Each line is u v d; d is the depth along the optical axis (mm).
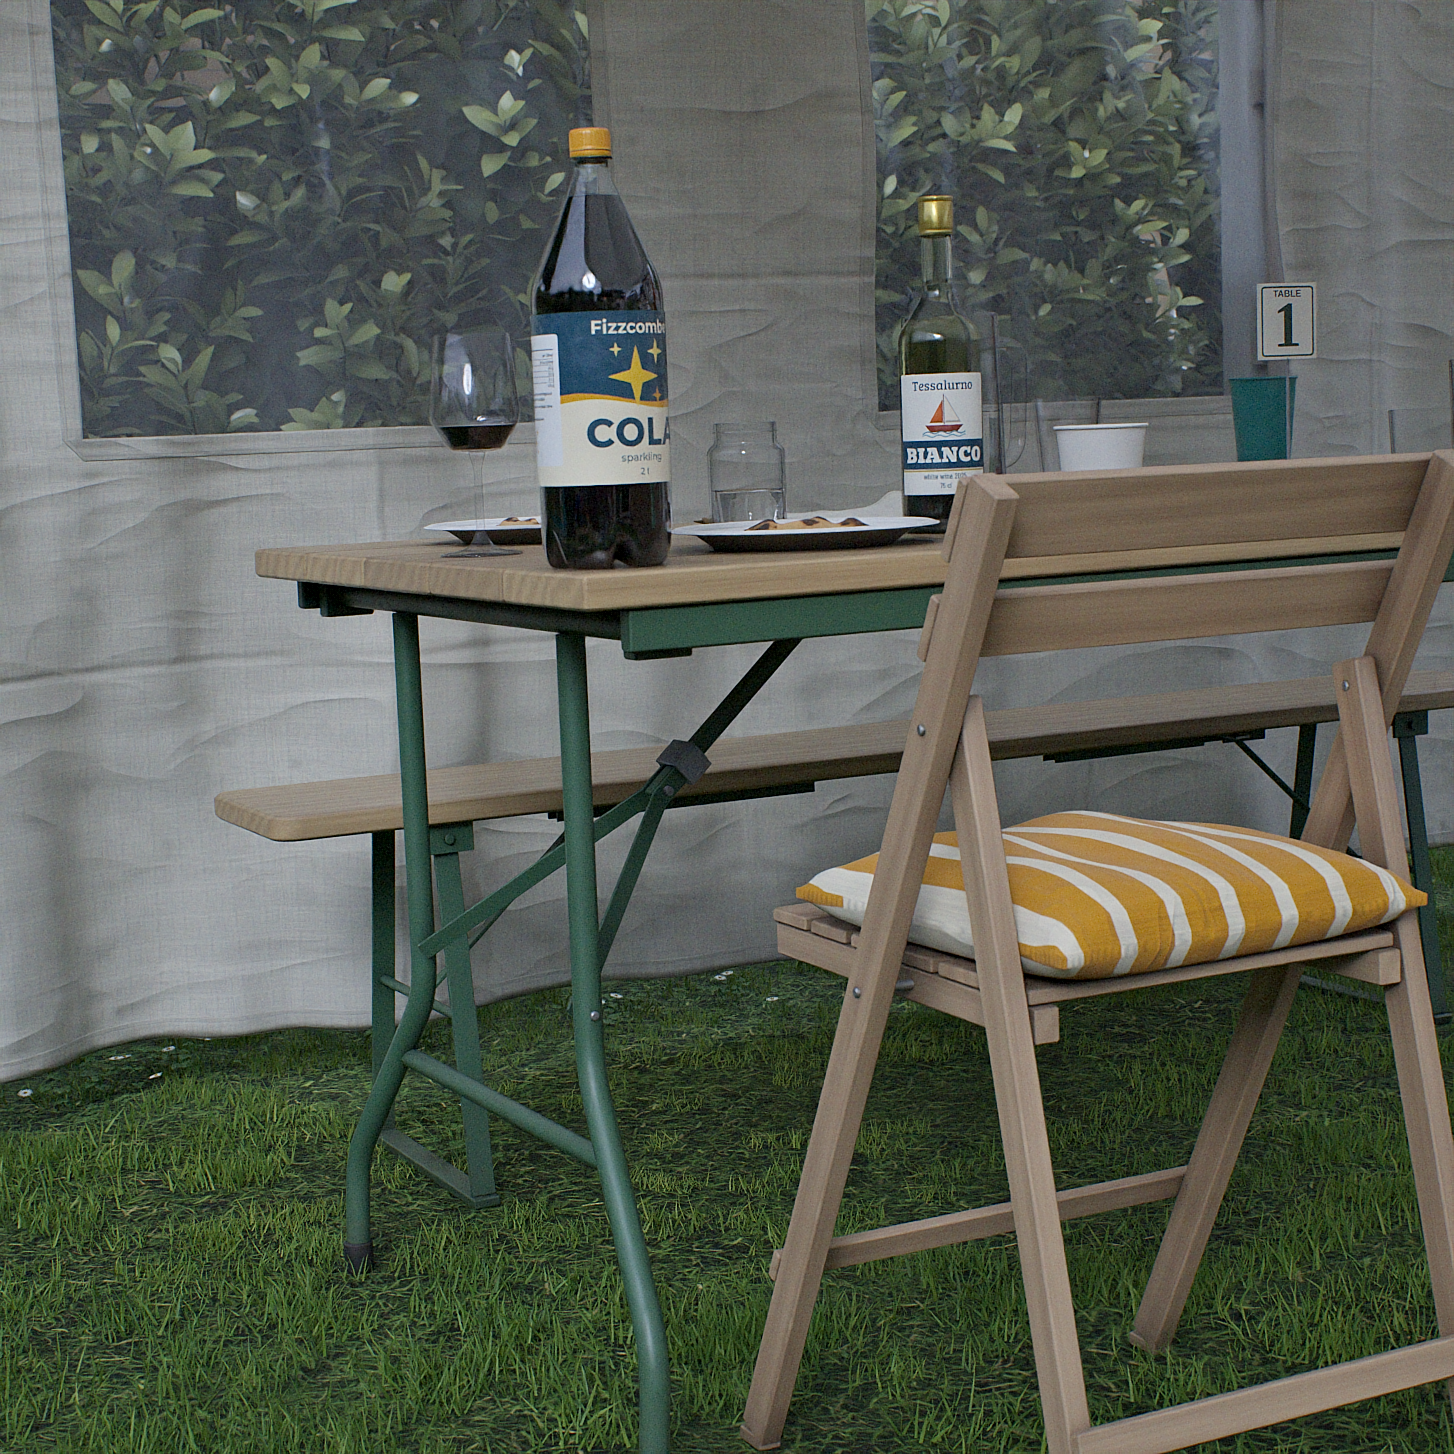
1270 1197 2699
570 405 1882
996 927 1732
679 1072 3315
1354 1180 2705
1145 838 1883
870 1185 2796
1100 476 1718
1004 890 1739
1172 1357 2256
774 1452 2083
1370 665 1907
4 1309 2474
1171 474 1744
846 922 2000
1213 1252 2531
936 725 1729
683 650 1926
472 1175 2769
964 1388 2203
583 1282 2478
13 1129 3164
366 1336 2385
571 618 2031
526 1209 2736
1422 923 3415
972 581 1671
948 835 1949
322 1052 3498
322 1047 3527
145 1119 3187
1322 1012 3455
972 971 1808
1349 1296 2371
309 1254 2620
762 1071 3303
